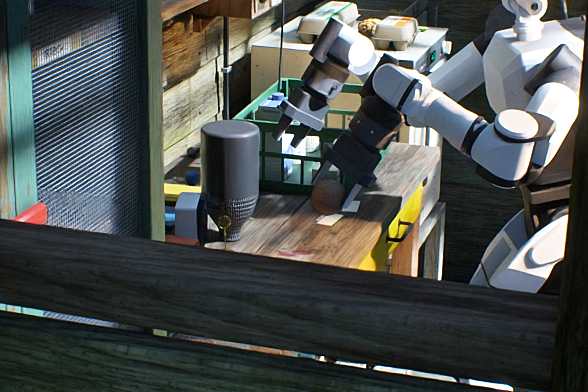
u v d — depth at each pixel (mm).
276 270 744
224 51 3671
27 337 763
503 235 2991
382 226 2986
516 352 672
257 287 721
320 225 2954
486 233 4826
